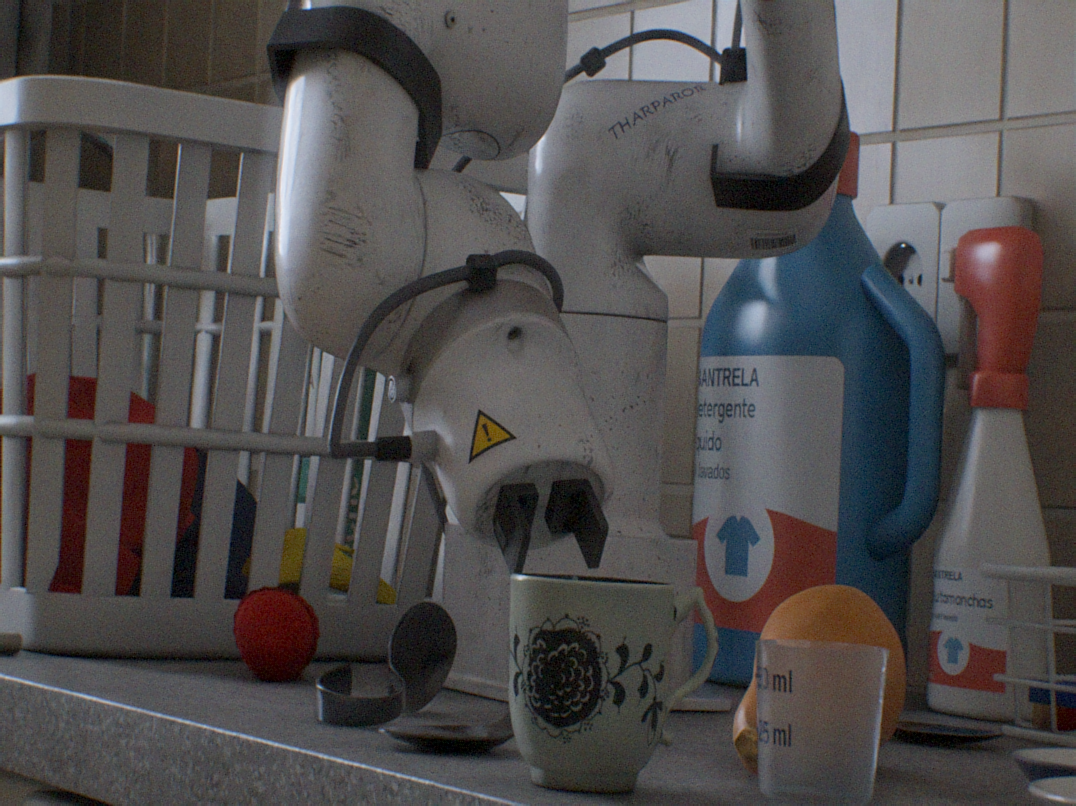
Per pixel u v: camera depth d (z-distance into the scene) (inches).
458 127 45.21
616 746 38.77
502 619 54.65
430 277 42.70
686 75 74.83
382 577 70.11
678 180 54.57
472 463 41.55
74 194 57.19
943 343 64.76
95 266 57.46
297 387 60.70
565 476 42.14
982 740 50.74
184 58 101.42
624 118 55.05
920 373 59.47
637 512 55.20
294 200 43.54
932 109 66.27
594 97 55.57
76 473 61.71
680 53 75.12
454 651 51.40
